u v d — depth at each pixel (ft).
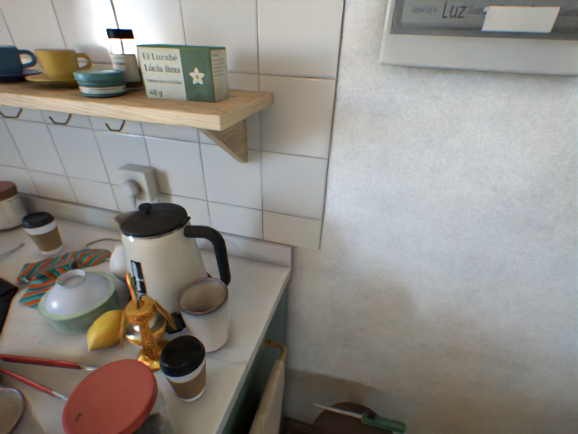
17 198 2.873
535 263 2.010
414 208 2.047
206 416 1.543
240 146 2.030
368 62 1.685
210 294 1.900
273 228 2.454
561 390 2.503
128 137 2.389
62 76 1.748
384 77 1.700
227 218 2.535
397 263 2.311
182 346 1.496
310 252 2.491
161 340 1.863
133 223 1.737
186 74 1.500
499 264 2.084
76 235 2.852
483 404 2.851
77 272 1.977
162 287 1.838
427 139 1.803
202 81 1.502
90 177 2.736
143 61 1.511
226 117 1.369
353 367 3.108
